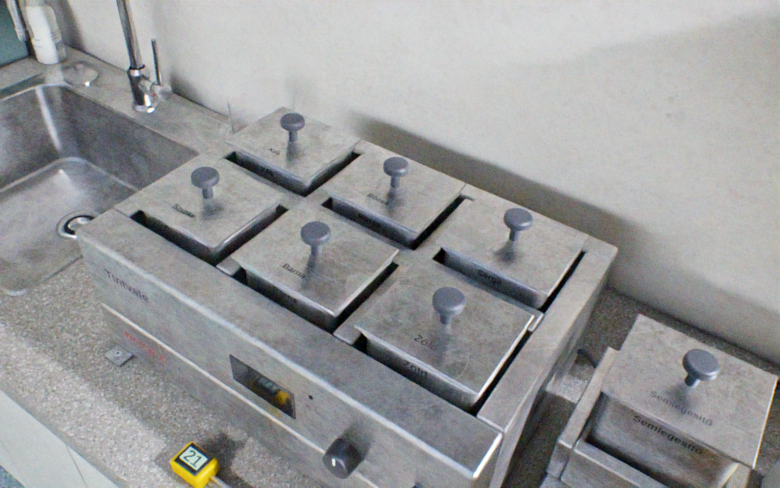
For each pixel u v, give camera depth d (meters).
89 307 0.903
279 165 0.808
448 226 0.776
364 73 1.041
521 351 0.640
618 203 0.907
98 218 0.753
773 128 0.743
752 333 0.898
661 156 0.836
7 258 1.206
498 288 0.711
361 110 1.088
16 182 1.372
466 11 0.882
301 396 0.633
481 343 0.613
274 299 0.692
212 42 1.208
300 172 0.800
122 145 1.328
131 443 0.753
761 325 0.883
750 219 0.814
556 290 0.738
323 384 0.599
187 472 0.708
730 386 0.609
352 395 0.590
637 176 0.869
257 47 1.148
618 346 0.902
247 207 0.744
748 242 0.831
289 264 0.678
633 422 0.607
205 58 1.244
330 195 0.780
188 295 0.671
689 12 0.728
